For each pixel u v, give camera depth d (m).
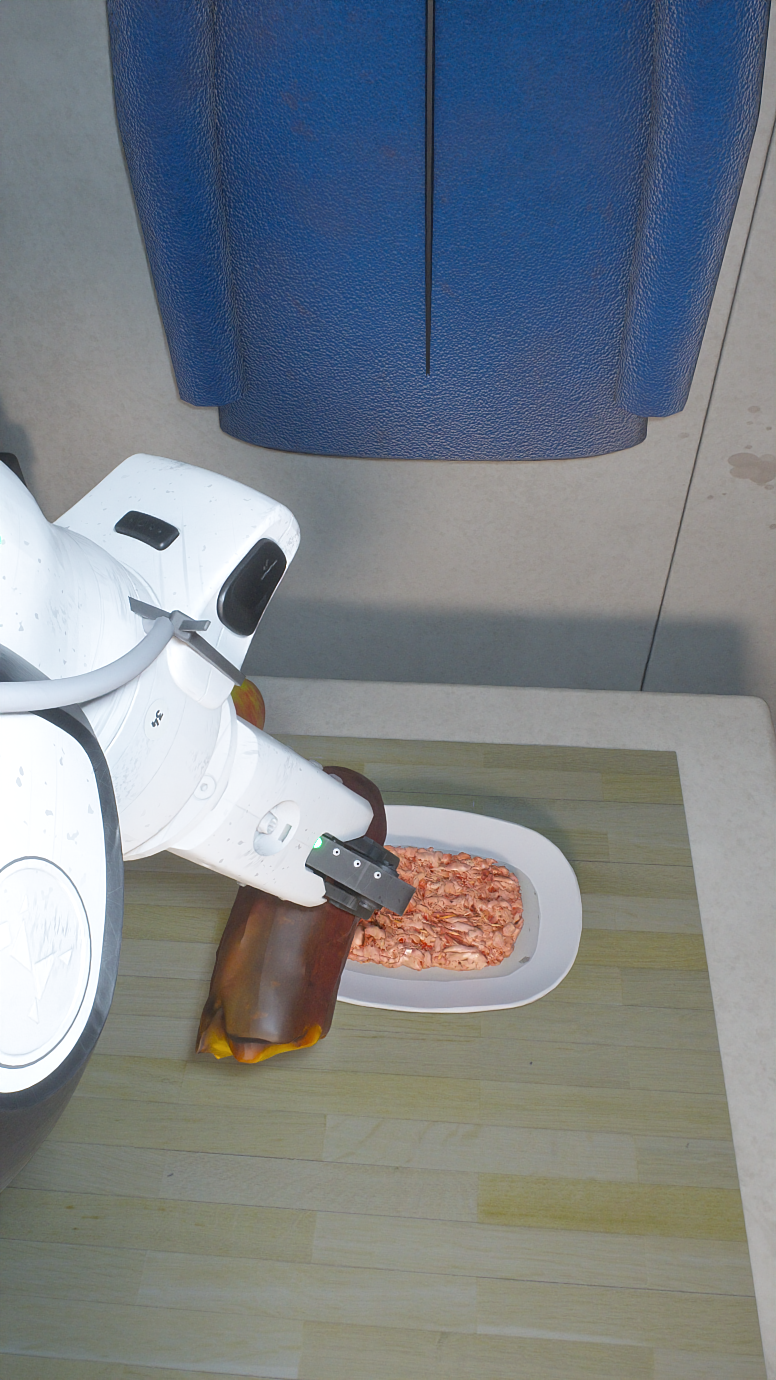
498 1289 0.572
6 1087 0.177
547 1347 0.553
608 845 0.774
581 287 0.749
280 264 0.750
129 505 0.311
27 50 0.739
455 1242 0.589
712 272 0.724
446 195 0.698
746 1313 0.561
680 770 0.823
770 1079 0.651
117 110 0.675
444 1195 0.607
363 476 0.997
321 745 0.847
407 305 0.760
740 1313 0.561
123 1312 0.568
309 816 0.353
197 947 0.723
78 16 0.721
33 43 0.736
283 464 0.993
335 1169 0.618
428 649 1.167
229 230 0.743
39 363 0.931
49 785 0.197
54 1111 0.191
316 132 0.677
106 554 0.274
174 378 0.932
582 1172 0.614
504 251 0.726
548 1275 0.577
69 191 0.813
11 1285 0.578
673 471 0.966
